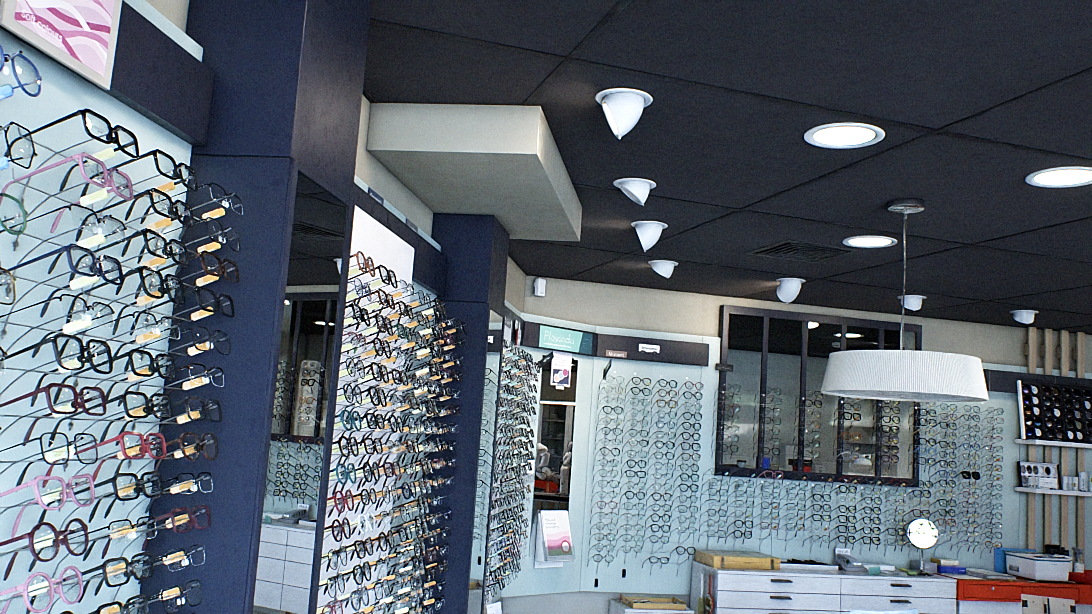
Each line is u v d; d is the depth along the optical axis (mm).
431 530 3658
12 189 1386
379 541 2582
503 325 4058
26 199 1416
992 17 2165
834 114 2851
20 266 1315
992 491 6662
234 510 1768
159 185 1768
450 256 3791
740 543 6202
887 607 5927
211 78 1878
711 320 6368
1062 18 2147
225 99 1881
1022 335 6903
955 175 3374
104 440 1604
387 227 3018
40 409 1354
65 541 1330
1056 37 2243
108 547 1627
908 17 2193
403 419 3331
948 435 6630
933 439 6426
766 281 5756
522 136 2941
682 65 2561
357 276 2485
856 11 2181
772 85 2658
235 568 1754
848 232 4347
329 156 2042
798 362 9982
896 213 3952
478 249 3779
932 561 6457
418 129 2990
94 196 1459
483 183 3319
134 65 1619
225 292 1828
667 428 6172
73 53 1447
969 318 6669
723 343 6295
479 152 2954
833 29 2281
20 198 1401
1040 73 2453
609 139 3236
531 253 5377
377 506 2914
